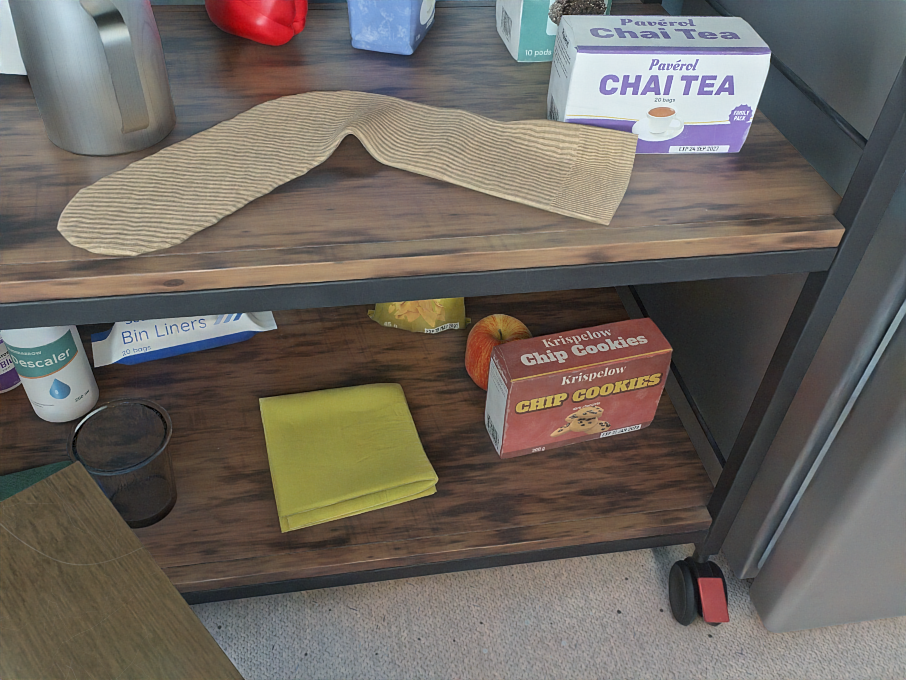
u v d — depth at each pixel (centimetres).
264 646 79.3
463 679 77.8
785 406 65.1
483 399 85.8
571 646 80.7
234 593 70.8
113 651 33.1
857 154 59.4
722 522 75.7
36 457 77.7
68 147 55.6
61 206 51.4
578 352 75.8
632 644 81.1
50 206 51.4
